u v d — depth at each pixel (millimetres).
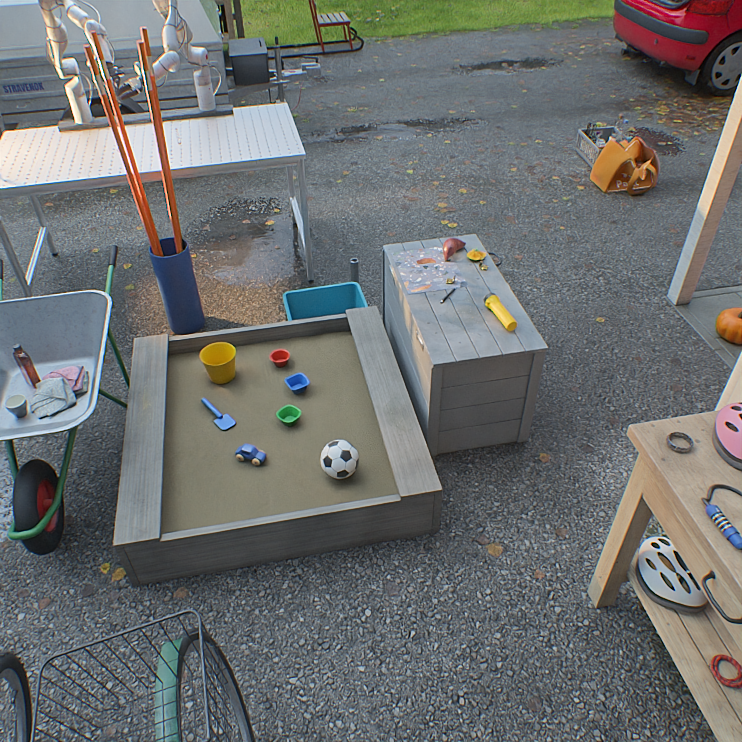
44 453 3052
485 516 2723
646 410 3149
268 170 5233
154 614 2441
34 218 4749
